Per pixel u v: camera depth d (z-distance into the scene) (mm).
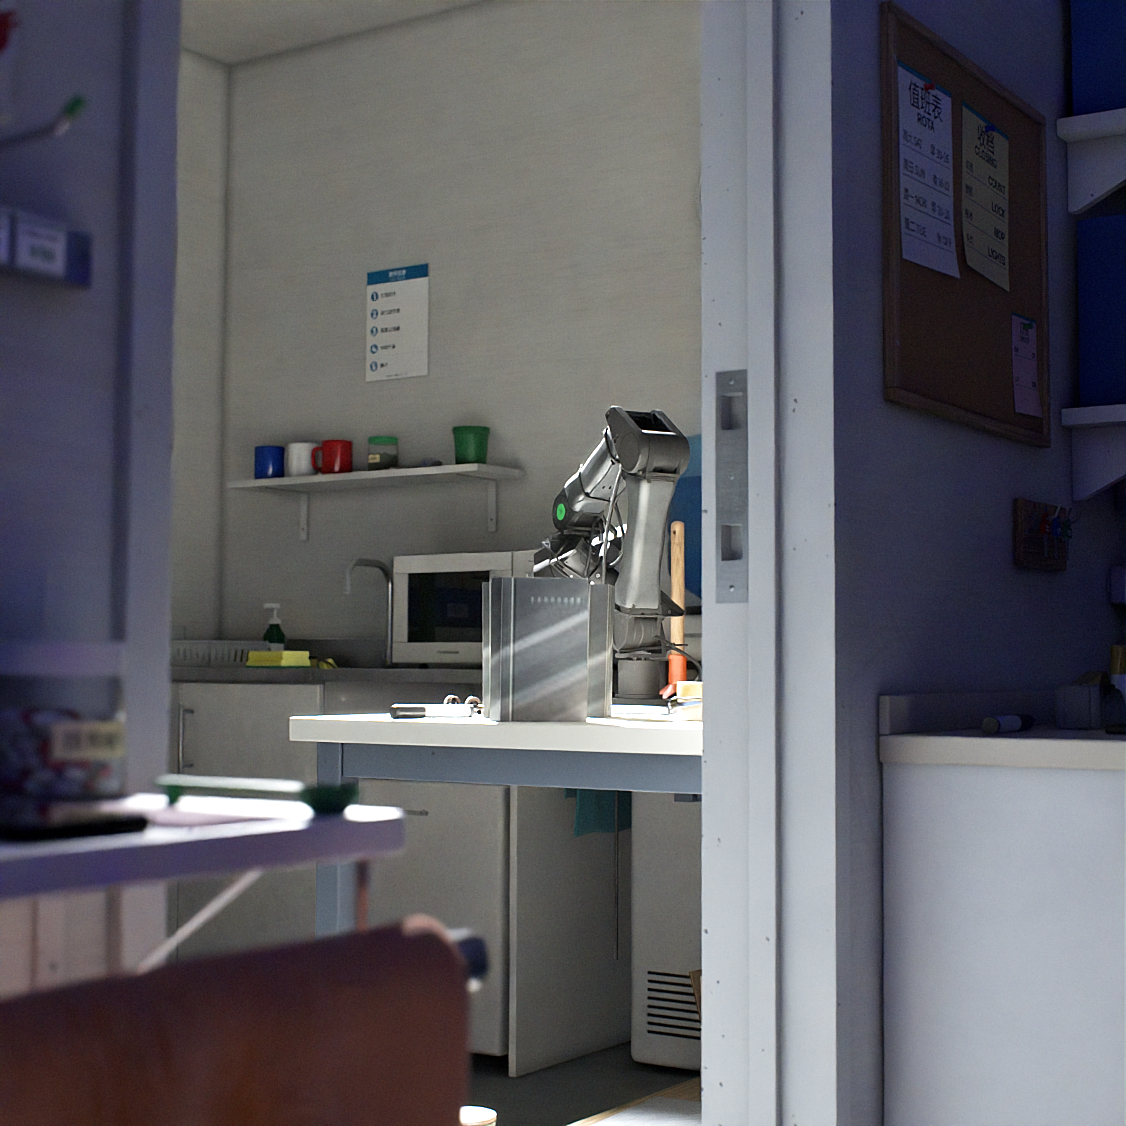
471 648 4161
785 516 1754
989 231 2102
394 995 725
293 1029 674
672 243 4371
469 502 4675
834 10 1762
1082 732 1890
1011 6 2221
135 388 993
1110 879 1692
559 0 4596
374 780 4055
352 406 4914
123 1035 609
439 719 2282
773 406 1754
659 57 4419
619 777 2087
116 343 999
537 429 4567
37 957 937
